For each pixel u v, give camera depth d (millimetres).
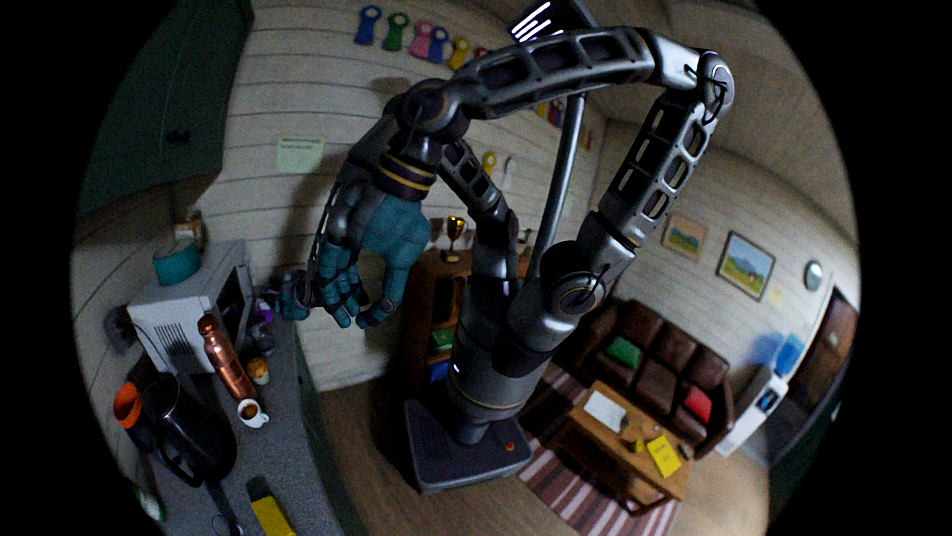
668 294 1725
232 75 309
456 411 1162
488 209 642
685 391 1185
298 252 899
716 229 1223
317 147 753
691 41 290
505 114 254
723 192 1084
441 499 844
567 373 1928
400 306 1418
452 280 1201
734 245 1069
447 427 1055
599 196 2247
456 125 229
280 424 353
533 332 475
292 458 294
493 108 232
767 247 738
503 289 715
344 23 492
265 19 253
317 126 709
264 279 825
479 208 622
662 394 1202
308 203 841
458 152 491
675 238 1607
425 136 232
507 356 544
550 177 1749
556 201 561
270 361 499
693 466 780
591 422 996
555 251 445
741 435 595
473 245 1568
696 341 1308
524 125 1348
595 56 155
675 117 186
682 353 1380
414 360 1413
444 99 202
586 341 1703
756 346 824
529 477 1010
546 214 587
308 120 671
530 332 480
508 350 533
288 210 793
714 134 882
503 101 201
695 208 1380
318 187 840
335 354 1253
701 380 1157
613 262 351
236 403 329
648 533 438
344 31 519
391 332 1462
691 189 1375
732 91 86
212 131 343
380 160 249
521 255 1630
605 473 893
